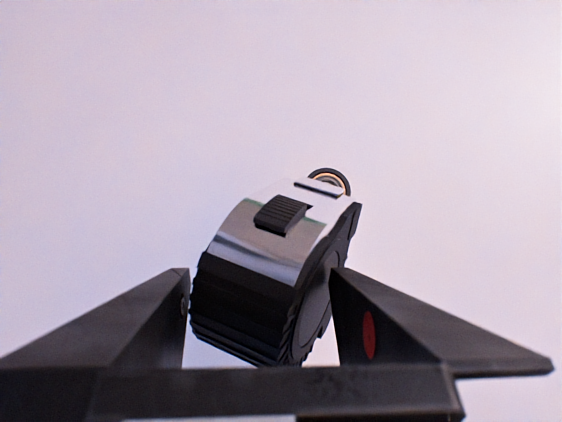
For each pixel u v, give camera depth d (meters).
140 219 0.309
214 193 0.318
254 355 0.153
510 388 0.309
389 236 0.324
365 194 0.329
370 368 0.066
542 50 0.372
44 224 0.301
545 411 0.308
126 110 0.324
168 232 0.309
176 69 0.335
